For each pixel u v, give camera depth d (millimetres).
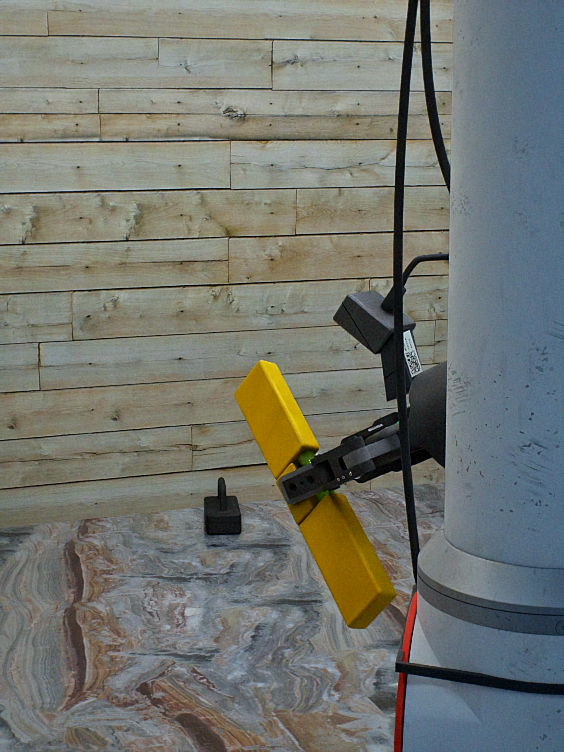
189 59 1594
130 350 1629
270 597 1375
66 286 1589
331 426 1737
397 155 670
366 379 1743
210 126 1616
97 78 1561
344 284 1710
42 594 1386
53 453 1617
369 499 1726
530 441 574
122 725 1087
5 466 1600
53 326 1592
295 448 1025
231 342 1671
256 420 1065
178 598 1373
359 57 1666
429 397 930
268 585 1410
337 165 1680
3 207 1549
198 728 1081
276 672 1190
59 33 1537
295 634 1277
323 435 1735
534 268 560
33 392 1597
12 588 1403
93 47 1553
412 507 695
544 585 578
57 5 1531
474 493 594
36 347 1589
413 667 599
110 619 1316
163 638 1268
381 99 1685
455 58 580
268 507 1692
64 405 1612
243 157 1636
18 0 1516
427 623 616
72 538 1569
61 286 1587
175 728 1081
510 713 587
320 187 1677
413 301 1747
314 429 1730
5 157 1540
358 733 1072
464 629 593
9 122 1535
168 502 1678
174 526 1614
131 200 1598
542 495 577
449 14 1697
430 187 1728
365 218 1705
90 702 1130
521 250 561
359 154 1687
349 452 933
